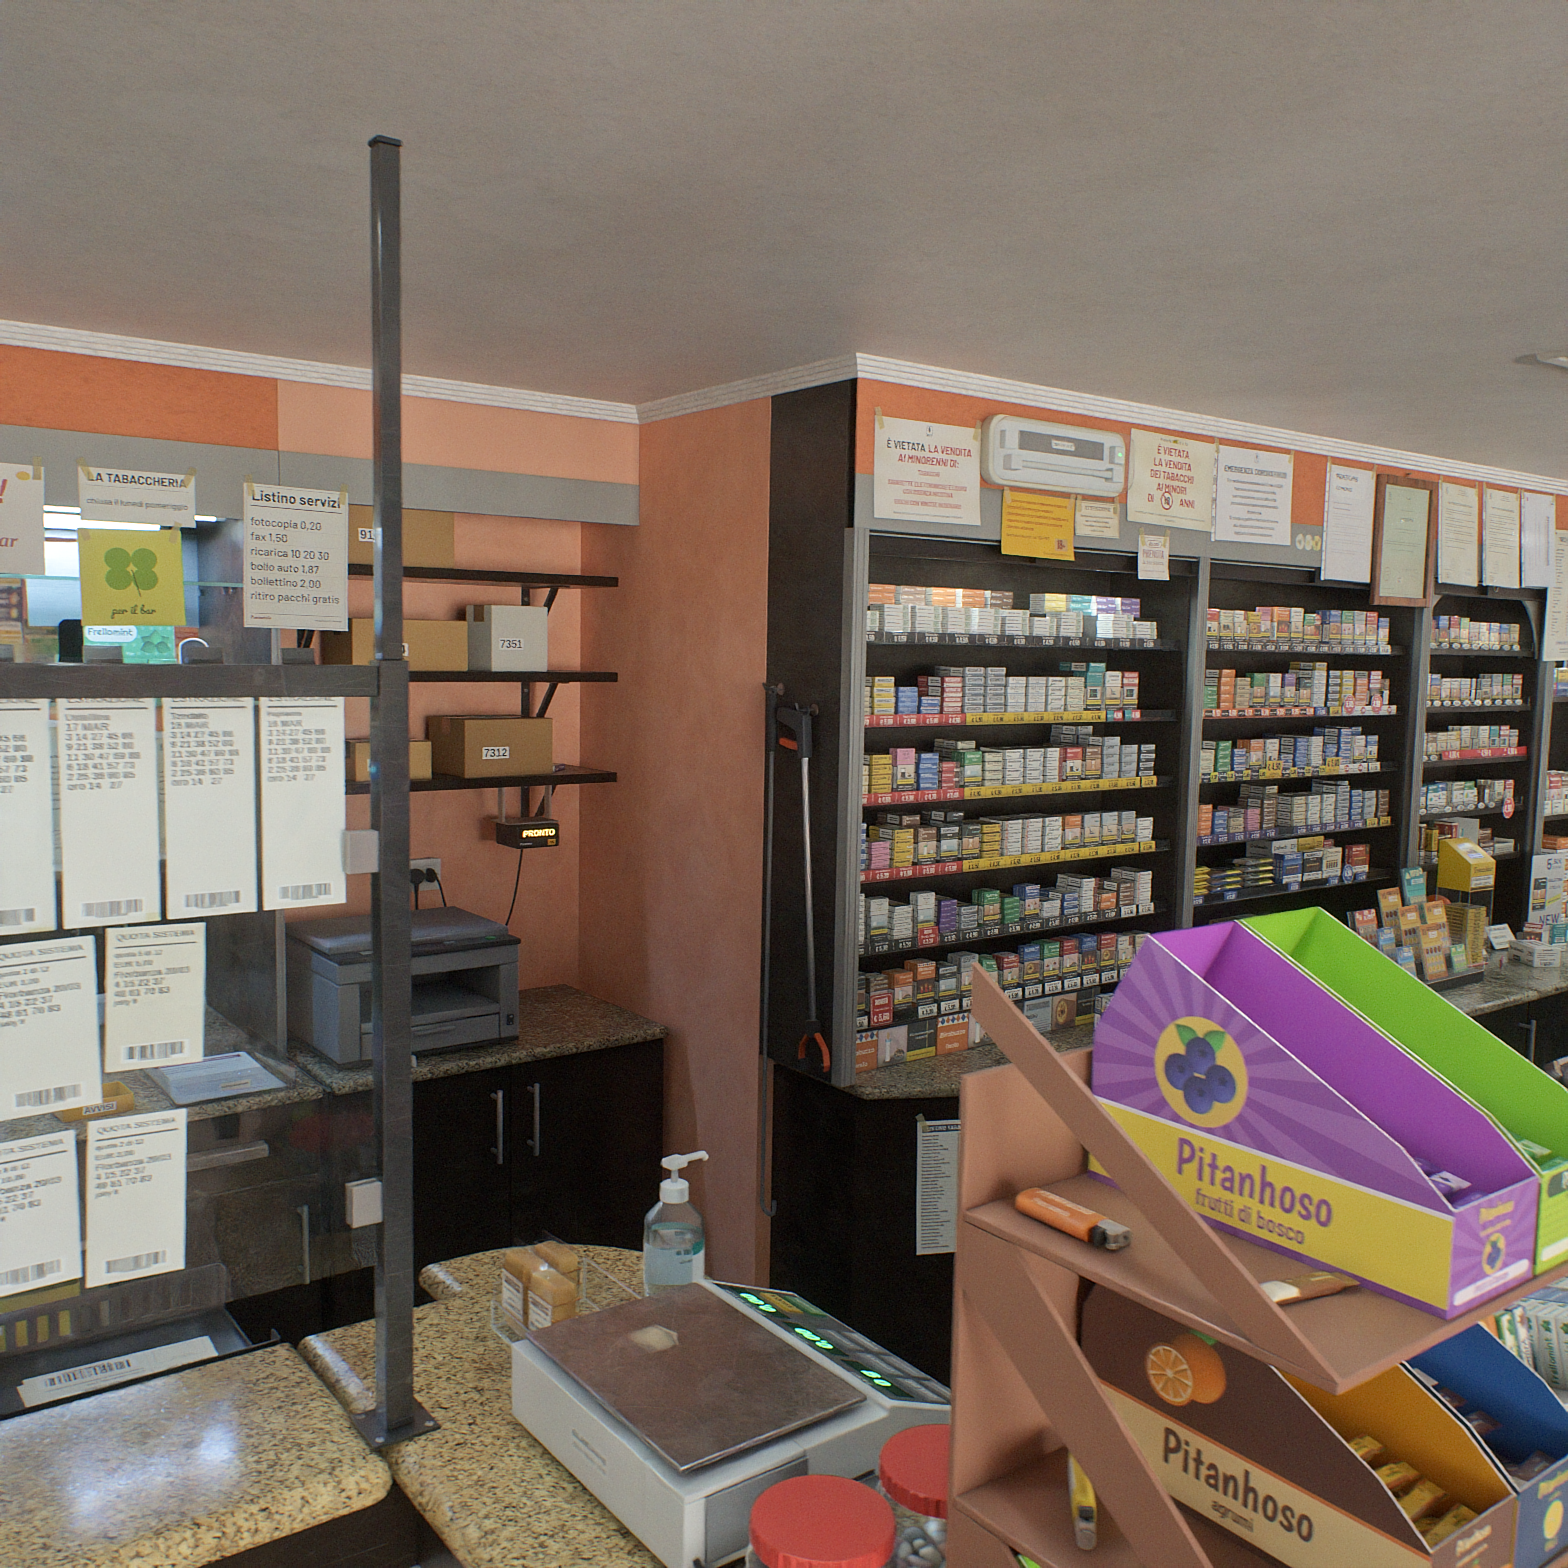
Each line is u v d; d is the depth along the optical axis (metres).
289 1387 1.513
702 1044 3.459
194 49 1.429
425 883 3.609
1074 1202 0.977
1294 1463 0.897
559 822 3.870
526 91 1.521
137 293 2.457
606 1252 1.863
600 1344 1.406
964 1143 0.958
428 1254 3.187
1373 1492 0.855
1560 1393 1.178
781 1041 3.200
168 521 2.918
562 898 3.897
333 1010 3.080
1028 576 3.643
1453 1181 0.879
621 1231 3.492
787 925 3.163
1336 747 4.145
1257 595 4.228
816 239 2.054
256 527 3.025
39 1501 1.306
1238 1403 0.929
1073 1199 0.983
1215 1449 0.945
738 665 3.268
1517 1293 0.854
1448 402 3.263
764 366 2.995
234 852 1.311
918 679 3.254
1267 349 2.735
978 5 1.298
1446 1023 1.016
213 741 1.291
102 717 1.233
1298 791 4.446
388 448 1.339
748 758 3.253
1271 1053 0.898
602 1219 3.456
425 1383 1.526
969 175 1.764
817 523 3.016
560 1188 3.377
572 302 2.463
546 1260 1.637
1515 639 4.716
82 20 1.366
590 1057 3.394
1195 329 2.578
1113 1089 1.002
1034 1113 0.995
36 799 1.208
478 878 3.741
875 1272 3.108
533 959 3.860
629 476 3.561
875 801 3.085
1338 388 3.119
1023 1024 0.909
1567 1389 1.181
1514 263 2.109
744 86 1.497
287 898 1.344
